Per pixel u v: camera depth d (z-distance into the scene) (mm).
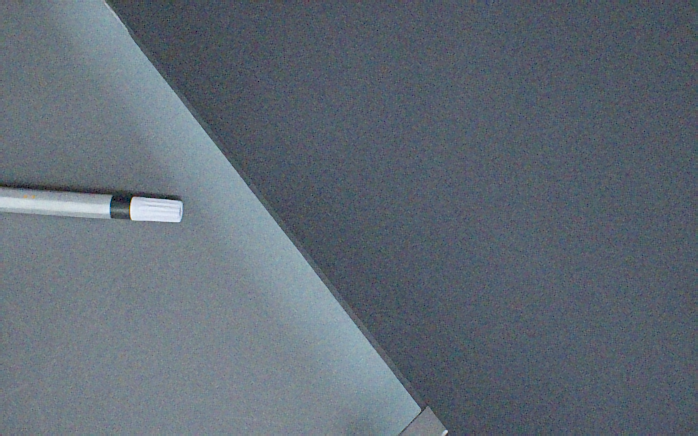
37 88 749
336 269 573
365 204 474
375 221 474
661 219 276
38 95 746
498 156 336
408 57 356
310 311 656
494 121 326
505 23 291
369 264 516
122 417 625
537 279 359
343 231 525
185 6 557
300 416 622
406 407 623
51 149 723
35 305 664
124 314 659
